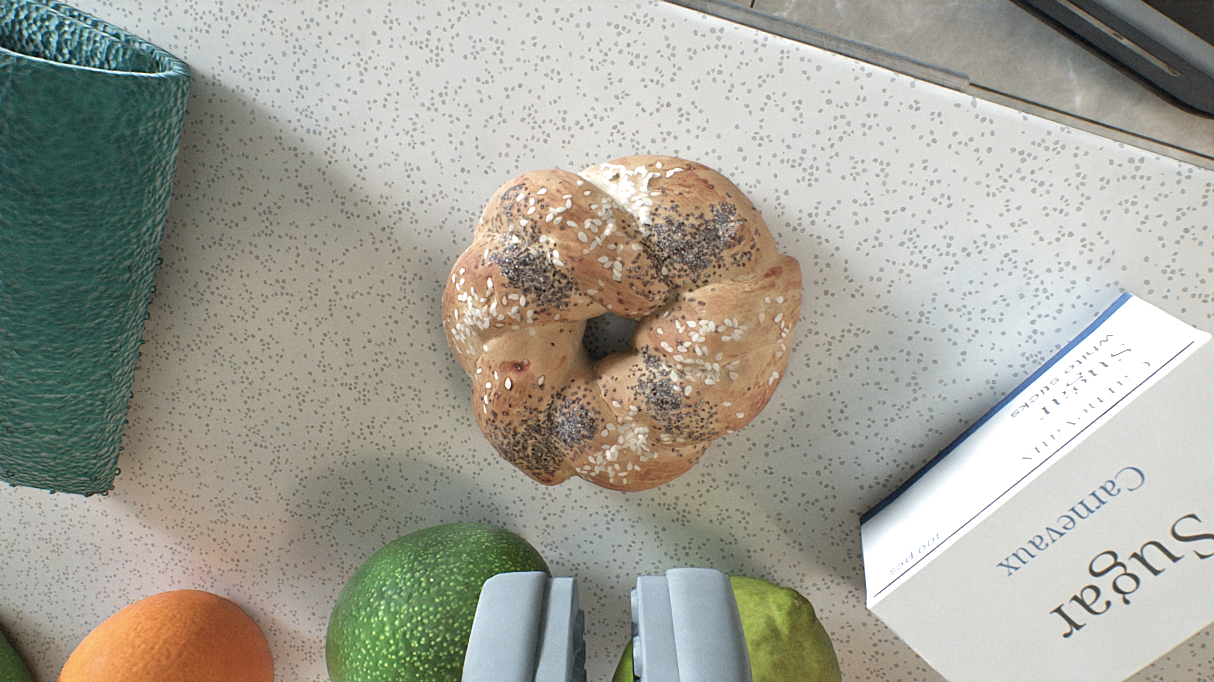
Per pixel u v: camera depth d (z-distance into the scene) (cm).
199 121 24.2
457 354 22.5
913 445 22.3
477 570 21.2
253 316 25.6
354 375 25.4
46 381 23.9
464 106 22.4
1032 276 20.5
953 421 21.9
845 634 24.2
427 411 25.2
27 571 30.7
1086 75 97.2
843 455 22.8
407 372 25.0
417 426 25.4
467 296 21.1
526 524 25.5
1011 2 96.8
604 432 21.1
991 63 99.0
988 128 19.8
